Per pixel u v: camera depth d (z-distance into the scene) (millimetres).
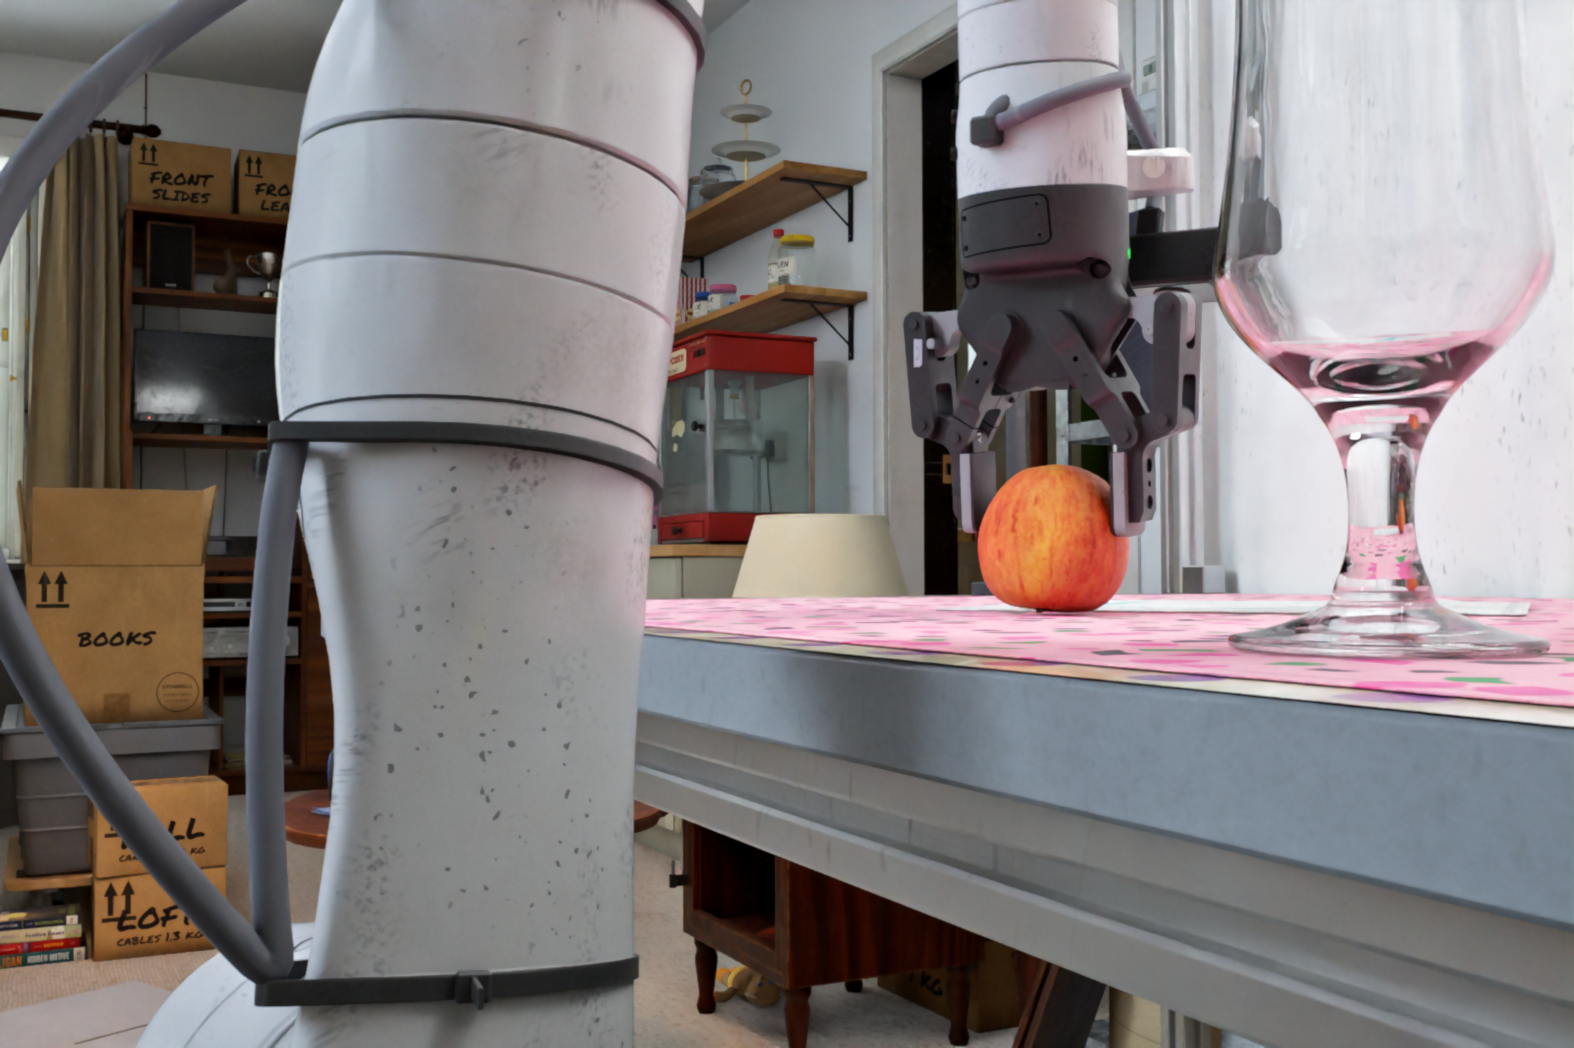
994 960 2357
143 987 2580
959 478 698
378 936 289
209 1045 318
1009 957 2370
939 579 3868
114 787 266
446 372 307
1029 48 626
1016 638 430
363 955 288
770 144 4202
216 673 4958
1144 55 2943
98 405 5011
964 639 424
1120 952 284
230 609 4890
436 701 300
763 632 478
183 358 5019
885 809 367
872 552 2321
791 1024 2150
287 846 3966
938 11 3624
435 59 315
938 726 325
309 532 313
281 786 288
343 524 305
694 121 4977
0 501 5313
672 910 3201
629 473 331
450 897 296
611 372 325
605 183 324
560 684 315
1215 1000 261
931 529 3861
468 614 304
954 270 3923
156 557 3080
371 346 309
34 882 2909
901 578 2370
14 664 260
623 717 333
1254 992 252
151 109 5230
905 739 338
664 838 3844
